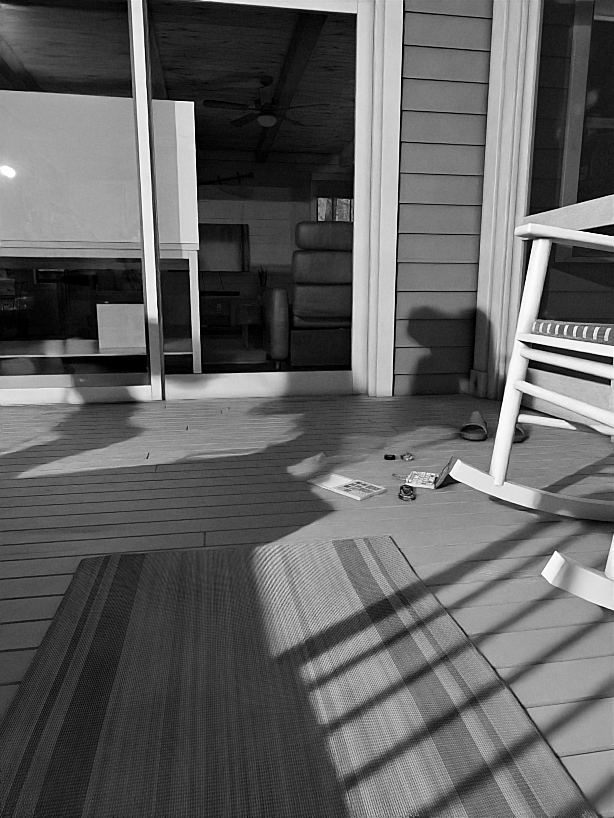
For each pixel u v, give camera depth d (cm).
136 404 294.2
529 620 96.6
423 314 313.5
